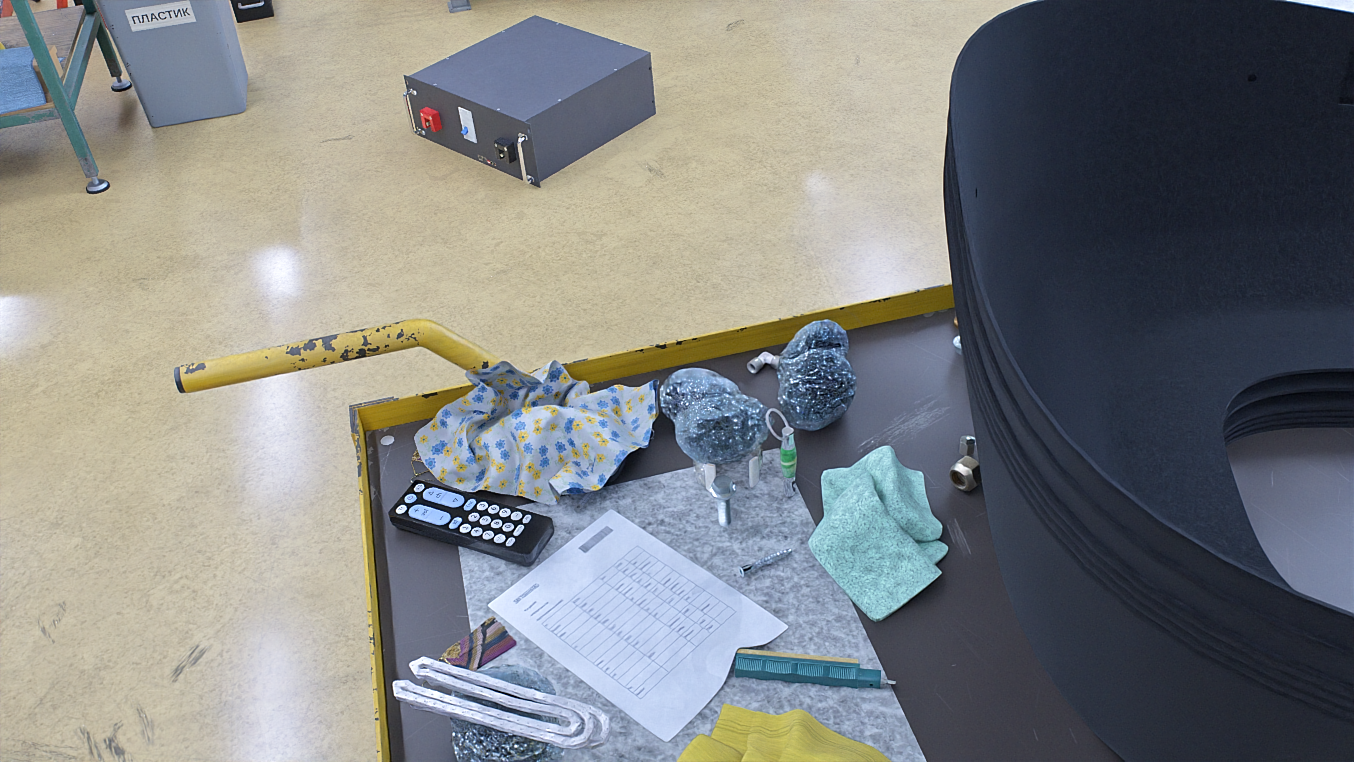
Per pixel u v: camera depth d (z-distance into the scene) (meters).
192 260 2.915
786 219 2.872
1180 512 0.981
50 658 2.010
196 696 1.930
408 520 1.106
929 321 1.310
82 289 2.851
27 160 3.367
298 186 3.152
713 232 2.851
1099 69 1.138
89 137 3.448
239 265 2.884
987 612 1.007
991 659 0.971
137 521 2.244
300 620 2.035
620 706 0.958
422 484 1.139
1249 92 1.161
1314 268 1.180
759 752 0.885
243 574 2.124
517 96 3.064
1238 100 1.165
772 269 2.719
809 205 2.912
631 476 1.159
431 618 1.043
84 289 2.851
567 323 2.618
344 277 2.814
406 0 4.055
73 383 2.577
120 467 2.362
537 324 2.623
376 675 0.965
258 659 1.978
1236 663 0.615
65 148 3.407
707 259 2.767
